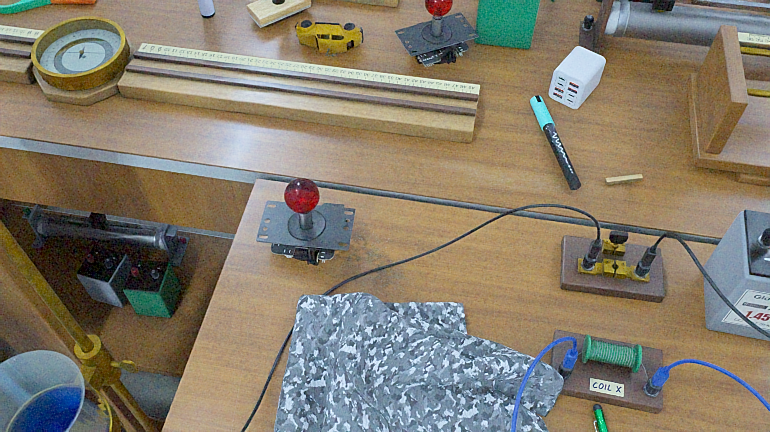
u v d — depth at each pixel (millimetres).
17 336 855
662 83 900
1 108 883
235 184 853
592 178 810
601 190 800
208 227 943
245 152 837
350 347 638
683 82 901
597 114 869
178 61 892
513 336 694
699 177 810
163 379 1522
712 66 808
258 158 832
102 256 1441
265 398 659
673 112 870
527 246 756
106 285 1415
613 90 894
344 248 721
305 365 666
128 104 886
